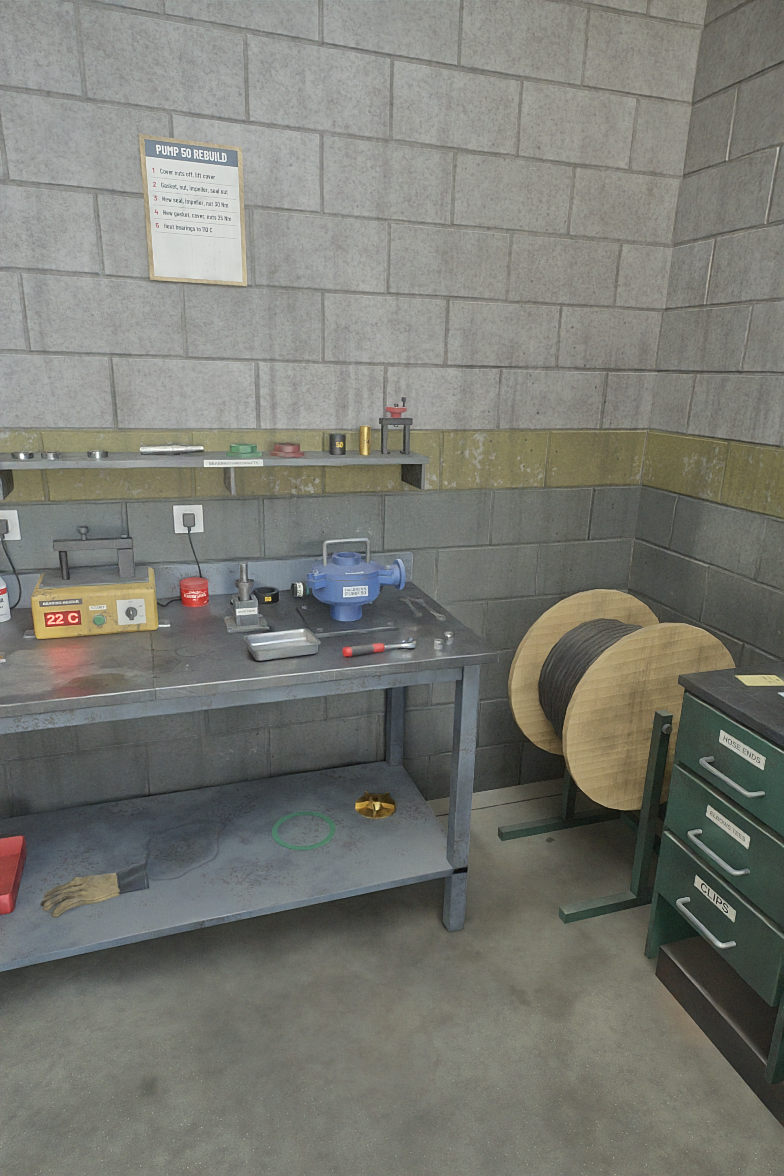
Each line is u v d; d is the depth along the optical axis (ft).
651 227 8.024
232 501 7.437
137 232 6.494
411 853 7.160
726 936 5.635
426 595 7.749
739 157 7.240
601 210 7.787
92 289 6.513
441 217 7.284
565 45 7.191
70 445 6.817
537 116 7.298
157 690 5.393
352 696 8.541
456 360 7.755
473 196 7.321
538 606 9.005
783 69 6.709
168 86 6.265
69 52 5.993
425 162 7.090
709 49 7.504
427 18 6.739
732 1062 5.916
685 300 8.036
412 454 7.455
